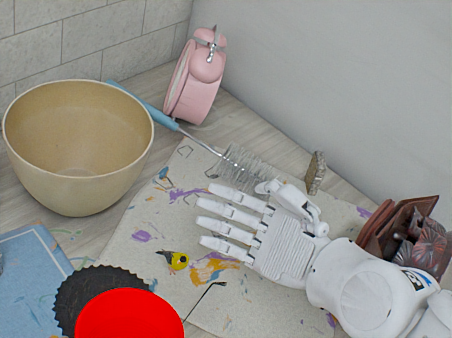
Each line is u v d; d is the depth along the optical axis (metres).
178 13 1.025
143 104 0.882
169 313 0.569
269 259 0.694
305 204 0.664
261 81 1.000
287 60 0.945
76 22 0.869
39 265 0.733
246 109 1.032
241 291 0.763
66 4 0.835
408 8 0.769
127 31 0.960
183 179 0.885
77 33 0.884
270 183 0.686
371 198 0.935
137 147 0.815
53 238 0.766
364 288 0.571
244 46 0.996
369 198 0.938
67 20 0.854
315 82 0.924
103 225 0.798
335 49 0.875
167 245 0.794
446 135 0.803
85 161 0.855
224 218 0.846
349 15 0.836
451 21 0.735
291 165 0.952
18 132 0.781
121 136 0.837
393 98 0.839
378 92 0.852
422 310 0.569
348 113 0.903
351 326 0.570
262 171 0.927
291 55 0.935
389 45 0.811
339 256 0.613
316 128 0.958
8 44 0.802
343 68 0.878
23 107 0.780
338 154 0.947
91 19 0.888
